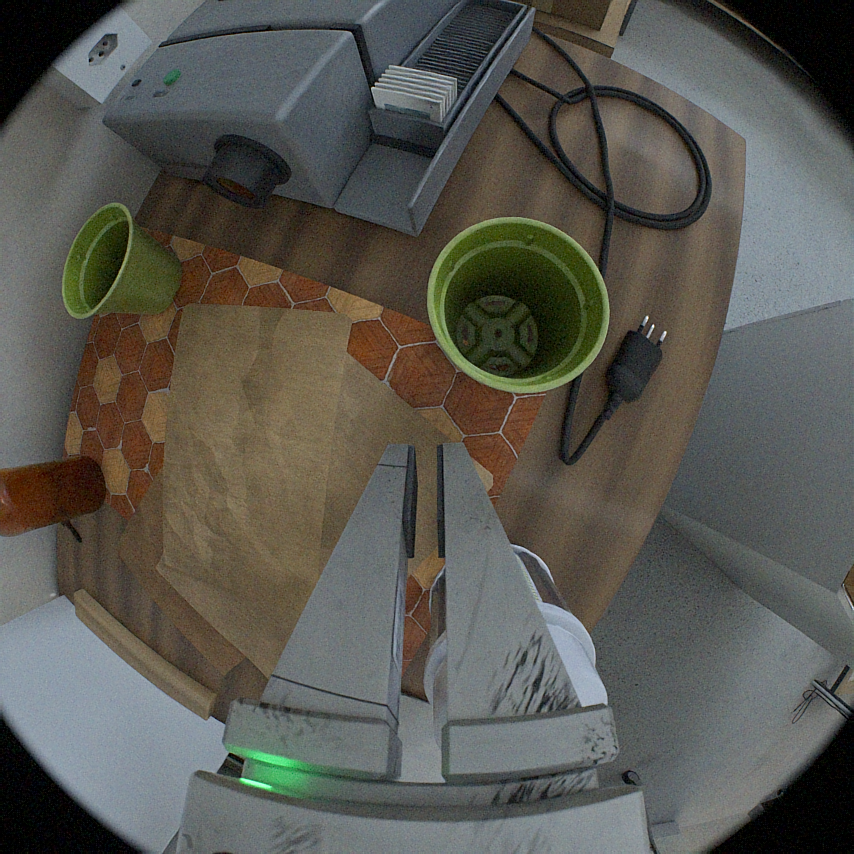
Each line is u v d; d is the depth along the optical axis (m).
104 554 0.300
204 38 0.146
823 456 0.405
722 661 1.010
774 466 0.522
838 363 0.436
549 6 0.477
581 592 0.267
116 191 0.258
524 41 0.222
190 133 0.169
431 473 0.267
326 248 0.269
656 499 0.260
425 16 0.180
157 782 0.175
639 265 0.253
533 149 0.254
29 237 0.183
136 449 0.287
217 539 0.280
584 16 0.467
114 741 0.186
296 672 0.061
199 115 0.148
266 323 0.270
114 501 0.292
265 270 0.271
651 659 1.032
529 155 0.254
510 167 0.256
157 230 0.280
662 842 0.881
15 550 0.253
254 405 0.272
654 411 0.257
